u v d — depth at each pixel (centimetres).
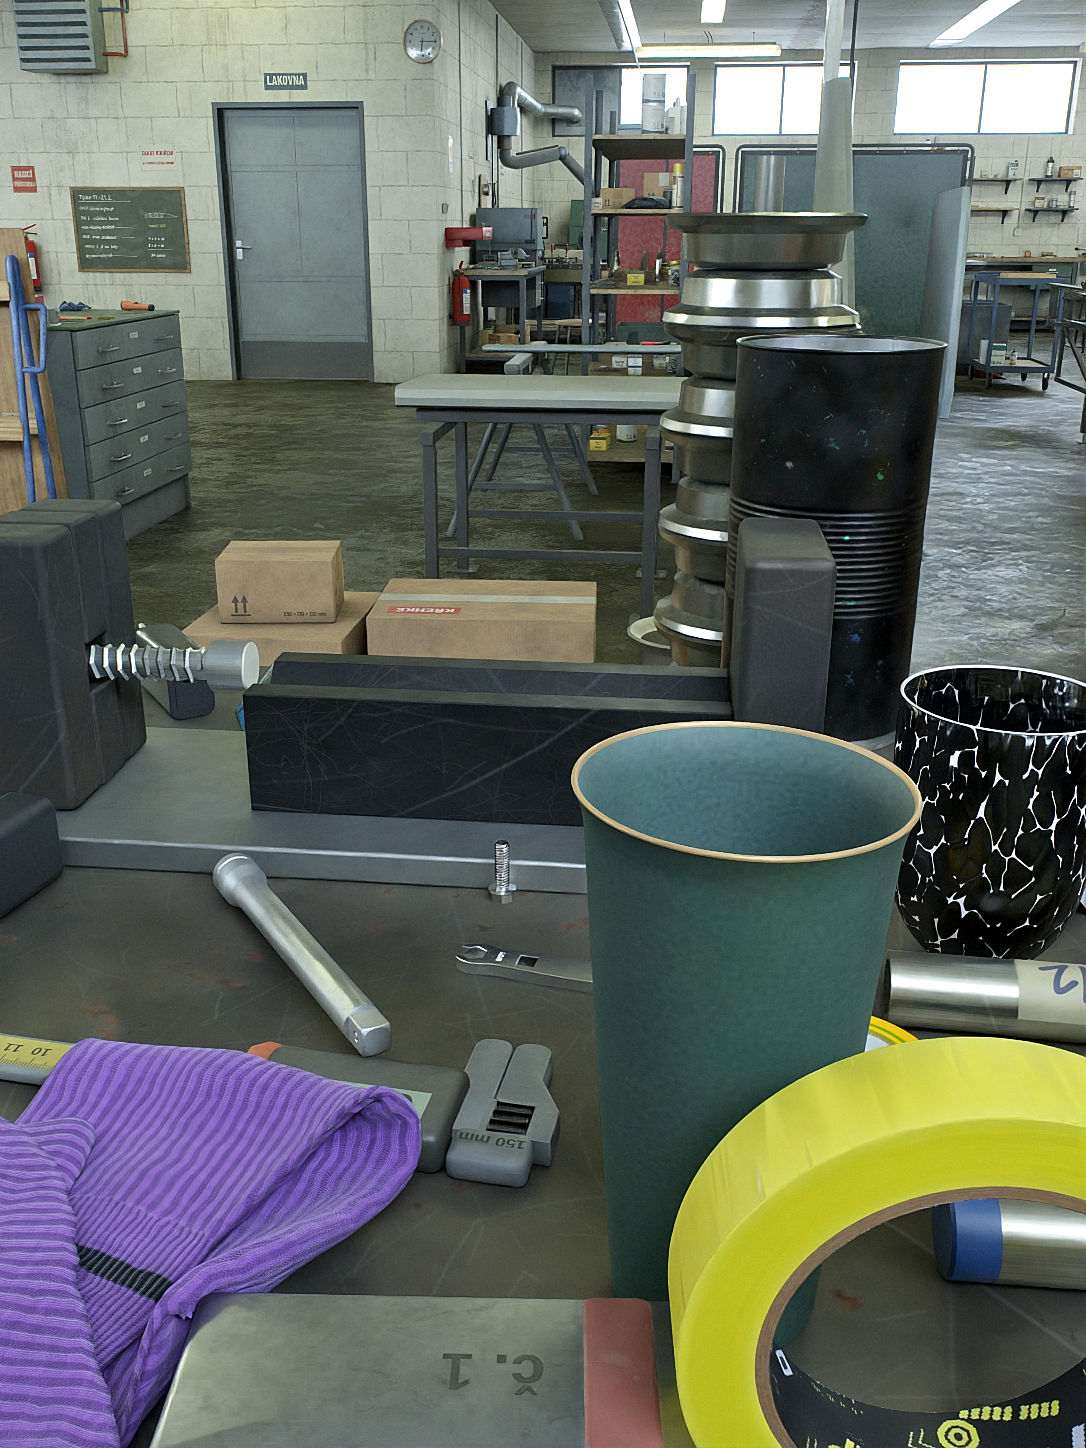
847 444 61.8
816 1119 23.8
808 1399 27.0
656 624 215.9
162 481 560.9
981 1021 42.9
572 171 1314.8
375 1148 35.7
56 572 54.3
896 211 1019.1
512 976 47.1
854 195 1018.4
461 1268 34.1
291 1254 31.0
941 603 449.2
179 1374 27.5
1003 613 437.7
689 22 1367.8
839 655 65.4
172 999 45.9
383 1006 45.5
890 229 1024.0
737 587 55.7
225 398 979.0
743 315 188.6
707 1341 24.4
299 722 55.6
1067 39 1480.2
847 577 64.0
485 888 53.5
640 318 1069.4
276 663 59.7
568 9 1289.5
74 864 55.2
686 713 53.6
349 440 788.3
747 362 63.8
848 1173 22.9
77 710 56.7
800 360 61.2
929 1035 44.0
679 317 194.9
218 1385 27.2
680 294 627.4
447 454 740.6
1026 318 1593.0
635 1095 29.0
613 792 30.8
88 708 57.8
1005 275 1022.4
